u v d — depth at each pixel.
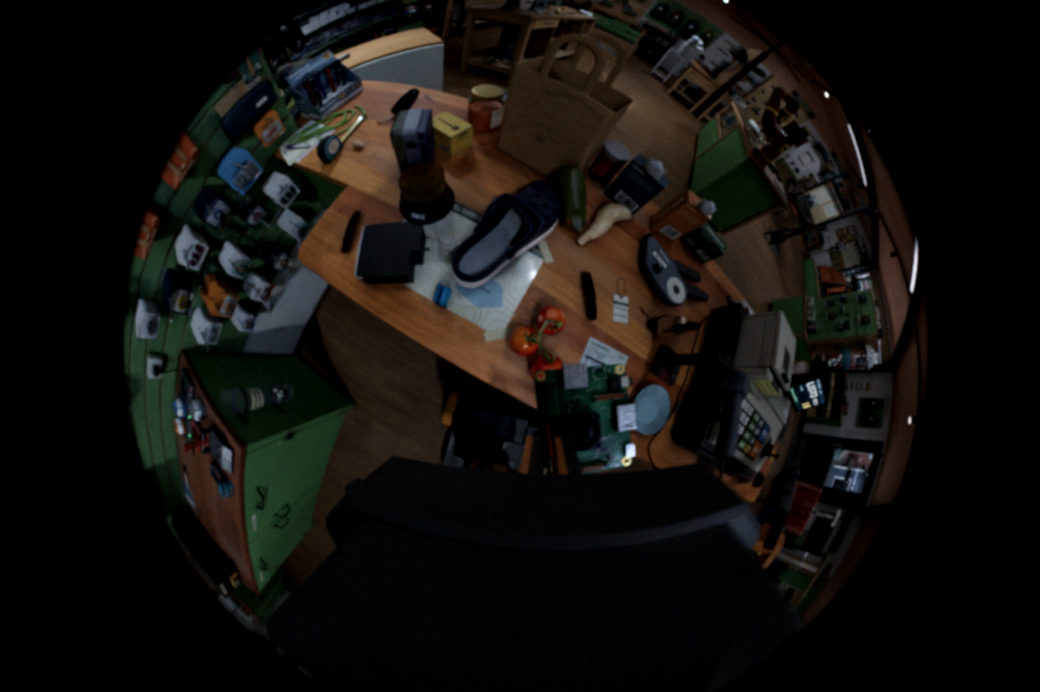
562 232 0.500
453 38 1.442
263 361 0.724
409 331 0.421
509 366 0.457
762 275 2.120
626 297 0.522
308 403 0.788
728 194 1.390
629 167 0.419
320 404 0.860
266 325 0.744
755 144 1.010
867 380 1.169
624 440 0.134
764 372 0.365
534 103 0.316
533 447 0.102
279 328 0.853
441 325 0.434
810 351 1.511
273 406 0.572
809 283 2.643
